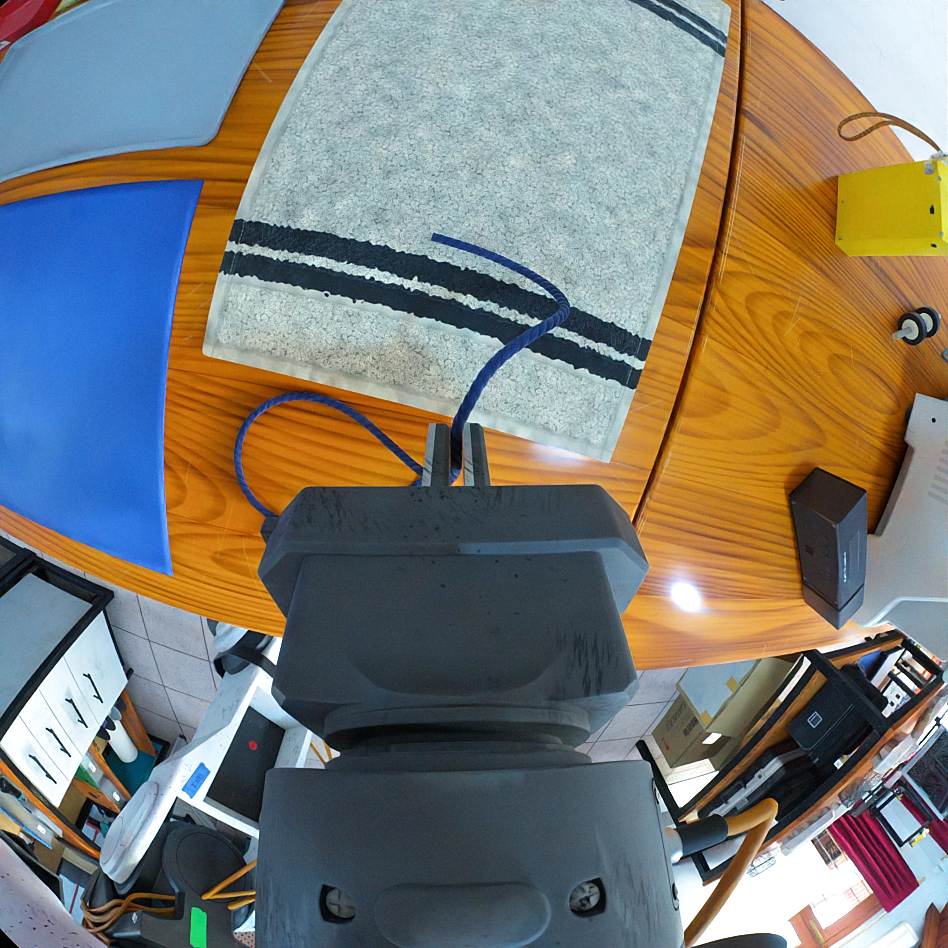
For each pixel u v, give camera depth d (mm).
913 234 155
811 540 309
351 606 85
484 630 83
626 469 280
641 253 226
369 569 93
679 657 367
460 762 55
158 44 106
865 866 1053
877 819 1329
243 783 297
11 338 156
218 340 204
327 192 187
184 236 178
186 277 189
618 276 229
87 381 191
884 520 352
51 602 826
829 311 263
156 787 206
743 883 924
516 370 241
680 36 163
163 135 145
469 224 207
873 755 612
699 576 330
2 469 186
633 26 160
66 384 186
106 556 237
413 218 201
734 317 253
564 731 71
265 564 100
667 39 165
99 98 109
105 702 888
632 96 185
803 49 162
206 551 251
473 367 236
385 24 146
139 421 210
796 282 250
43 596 819
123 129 131
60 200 134
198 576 257
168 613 1090
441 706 62
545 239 216
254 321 205
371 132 177
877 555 335
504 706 64
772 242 236
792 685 1945
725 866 870
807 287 253
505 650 79
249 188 176
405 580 92
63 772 523
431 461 145
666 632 348
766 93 187
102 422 203
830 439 309
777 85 183
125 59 101
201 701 1247
